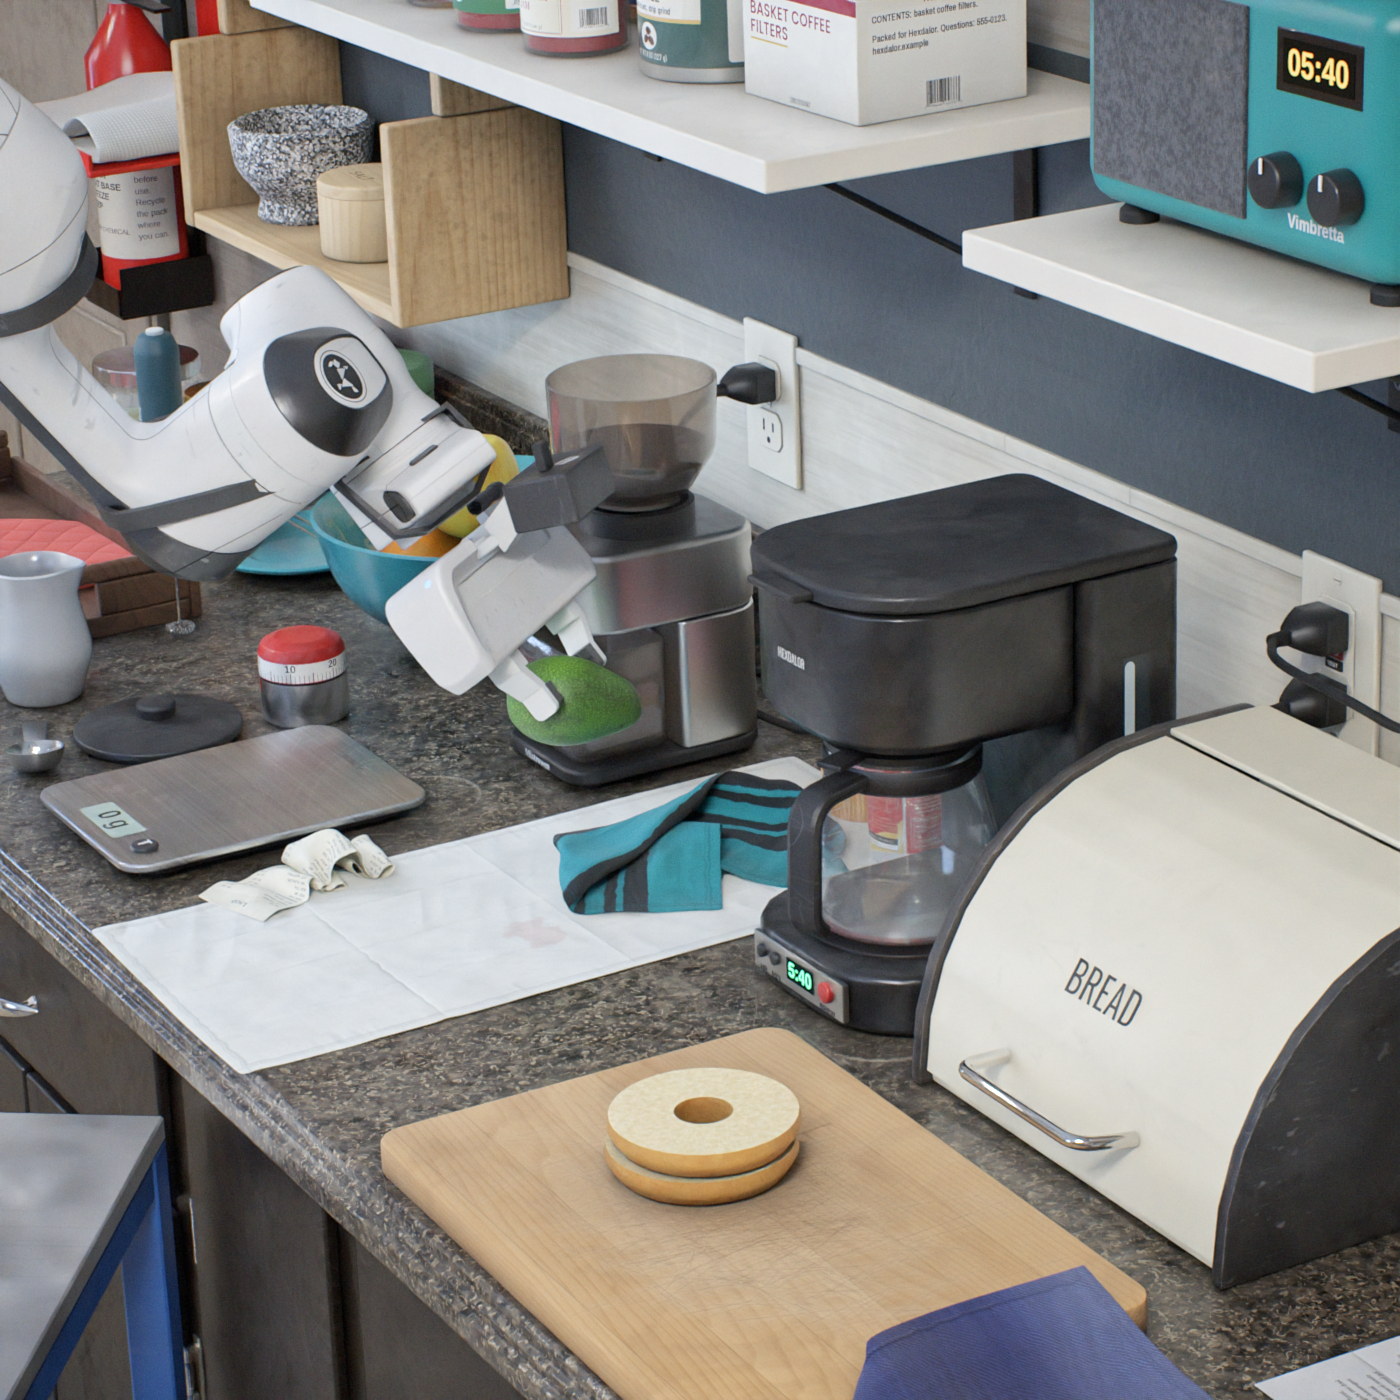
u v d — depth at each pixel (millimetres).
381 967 2435
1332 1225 2056
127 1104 2567
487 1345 2054
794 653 2278
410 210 3046
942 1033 2239
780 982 2371
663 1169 2083
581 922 2487
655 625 2675
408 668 2933
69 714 2870
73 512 3244
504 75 2568
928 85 2392
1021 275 2089
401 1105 2262
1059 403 2567
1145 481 2500
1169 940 2114
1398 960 2026
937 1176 2118
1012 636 2250
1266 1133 2014
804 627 2262
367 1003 2389
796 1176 2124
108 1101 2600
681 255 2969
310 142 3291
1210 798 2193
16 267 2317
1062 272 2055
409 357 3261
